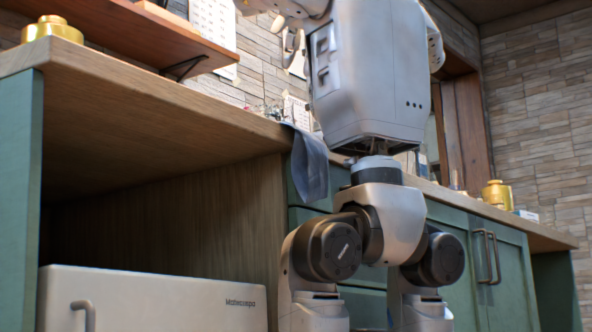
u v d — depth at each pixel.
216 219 1.460
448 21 4.060
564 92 4.083
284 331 1.217
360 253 1.212
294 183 1.383
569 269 2.768
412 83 1.335
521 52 4.250
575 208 3.947
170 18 1.960
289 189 1.391
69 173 1.472
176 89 1.152
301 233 1.213
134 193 1.595
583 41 4.076
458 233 1.977
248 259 1.401
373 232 1.226
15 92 0.996
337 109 1.289
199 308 1.177
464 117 4.239
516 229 2.331
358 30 1.285
